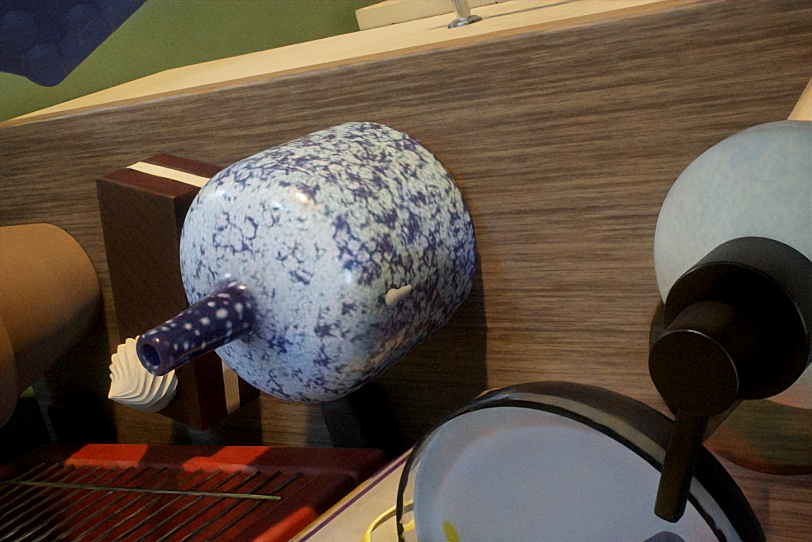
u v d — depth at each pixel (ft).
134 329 1.864
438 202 1.487
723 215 0.851
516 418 1.043
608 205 1.421
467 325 1.625
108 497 2.064
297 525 1.561
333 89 1.617
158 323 1.820
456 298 1.540
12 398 1.914
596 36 1.350
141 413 2.182
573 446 1.015
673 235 0.902
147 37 2.650
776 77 1.242
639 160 1.374
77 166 2.027
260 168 1.414
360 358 1.410
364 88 1.583
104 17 0.263
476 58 1.459
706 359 0.740
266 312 1.406
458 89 1.492
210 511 1.891
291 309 1.394
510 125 1.464
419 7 2.992
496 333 1.599
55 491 2.169
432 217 1.470
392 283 1.399
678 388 0.761
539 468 1.048
